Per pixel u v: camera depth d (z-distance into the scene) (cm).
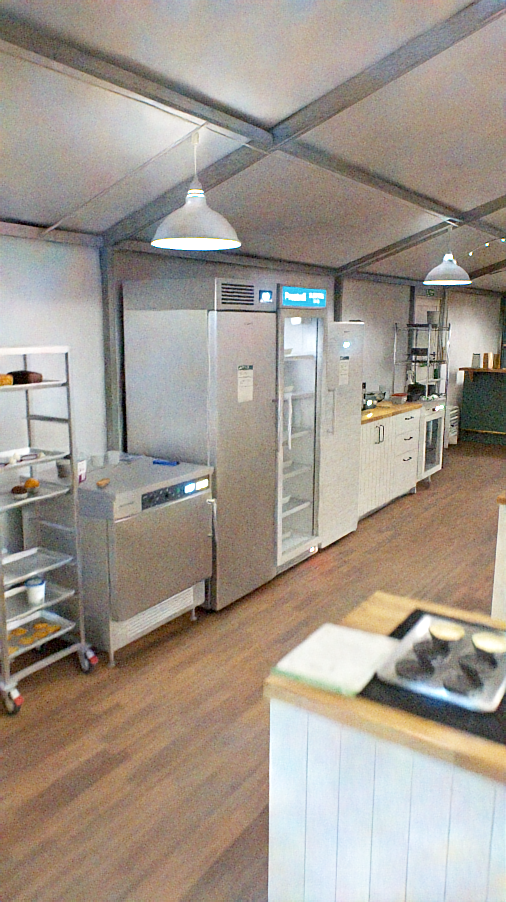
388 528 565.8
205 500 371.7
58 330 375.1
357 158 383.8
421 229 579.0
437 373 886.9
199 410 378.3
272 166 362.3
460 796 128.8
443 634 170.6
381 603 192.9
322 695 145.3
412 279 794.0
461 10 263.9
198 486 365.3
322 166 364.8
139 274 422.5
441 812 131.6
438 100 336.5
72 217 356.8
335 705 141.6
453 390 973.6
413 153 397.4
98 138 284.2
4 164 282.2
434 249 664.9
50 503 339.8
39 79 234.8
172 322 379.8
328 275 621.4
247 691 315.6
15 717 294.0
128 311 397.5
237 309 378.2
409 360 777.5
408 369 812.6
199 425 380.0
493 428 956.5
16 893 203.8
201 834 227.6
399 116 342.7
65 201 335.1
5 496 311.2
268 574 437.0
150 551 338.1
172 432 392.2
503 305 1133.5
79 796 245.4
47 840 224.6
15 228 341.0
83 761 264.9
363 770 140.5
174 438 392.1
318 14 240.5
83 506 325.8
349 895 147.5
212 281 360.0
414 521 586.0
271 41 248.9
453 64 305.1
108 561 322.5
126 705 303.6
